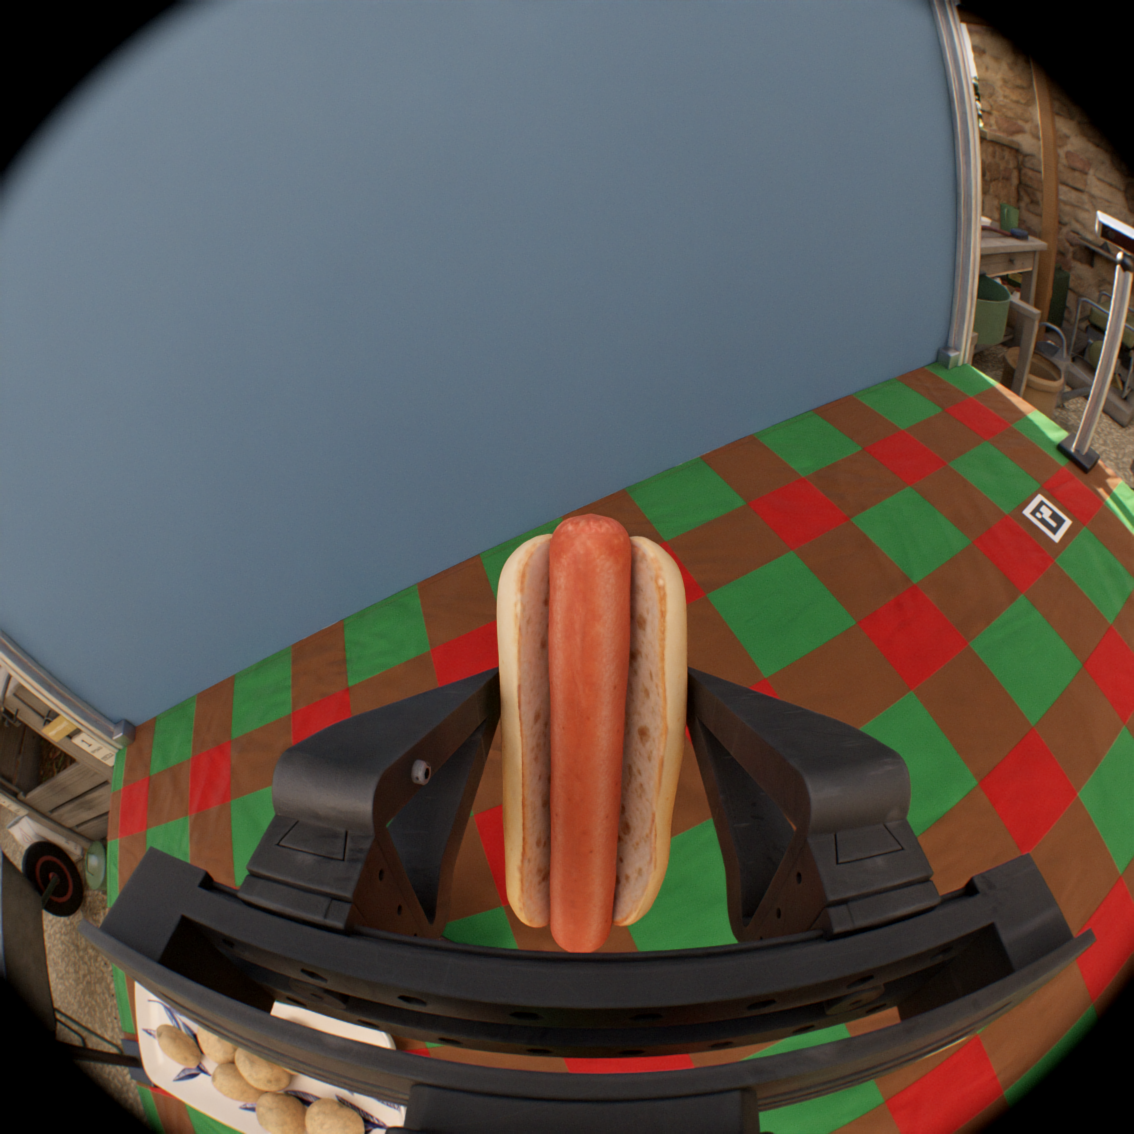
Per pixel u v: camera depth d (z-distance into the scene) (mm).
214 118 184
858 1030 188
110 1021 722
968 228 419
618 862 134
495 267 362
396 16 179
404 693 464
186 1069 197
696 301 440
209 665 517
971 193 374
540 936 295
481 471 493
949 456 479
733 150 334
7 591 317
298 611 520
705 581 462
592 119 290
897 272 474
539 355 431
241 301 298
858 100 298
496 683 134
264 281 297
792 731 84
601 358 453
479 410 448
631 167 330
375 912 62
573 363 448
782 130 323
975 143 314
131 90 121
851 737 77
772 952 50
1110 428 1394
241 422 364
